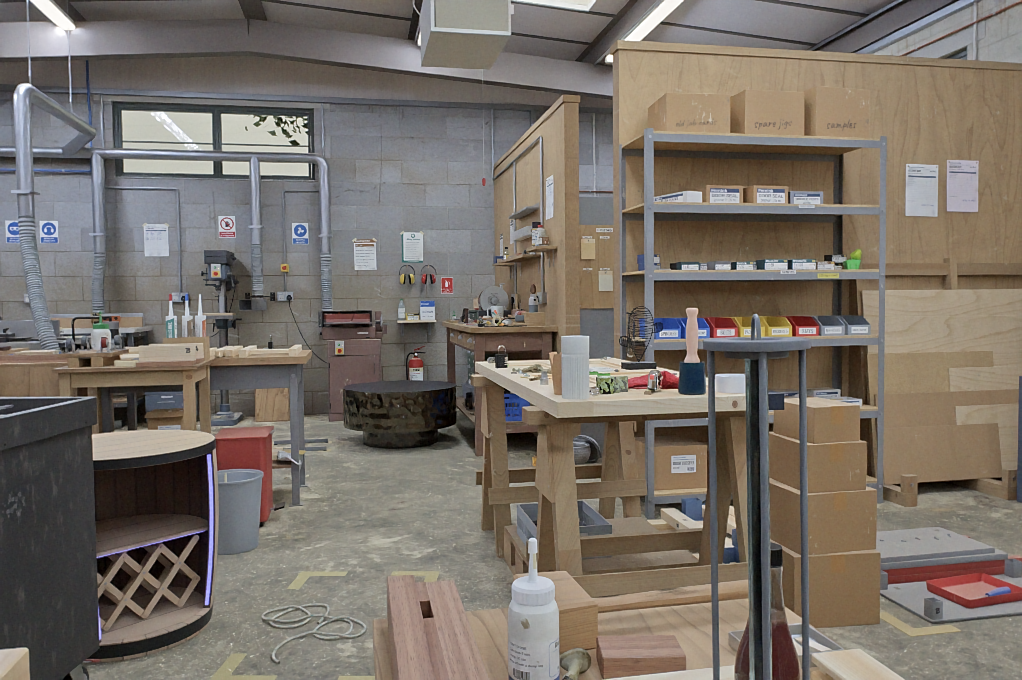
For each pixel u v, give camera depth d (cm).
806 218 434.9
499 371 312.6
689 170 421.0
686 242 422.4
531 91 787.2
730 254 427.6
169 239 726.7
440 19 407.4
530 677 89.5
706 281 424.9
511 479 366.8
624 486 339.2
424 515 392.7
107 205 715.2
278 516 393.7
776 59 428.2
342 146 753.5
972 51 514.9
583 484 336.0
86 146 709.7
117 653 234.6
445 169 773.7
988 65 453.0
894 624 255.4
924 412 428.6
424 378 778.1
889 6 582.4
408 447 573.4
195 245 731.3
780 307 434.8
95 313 686.5
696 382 227.7
